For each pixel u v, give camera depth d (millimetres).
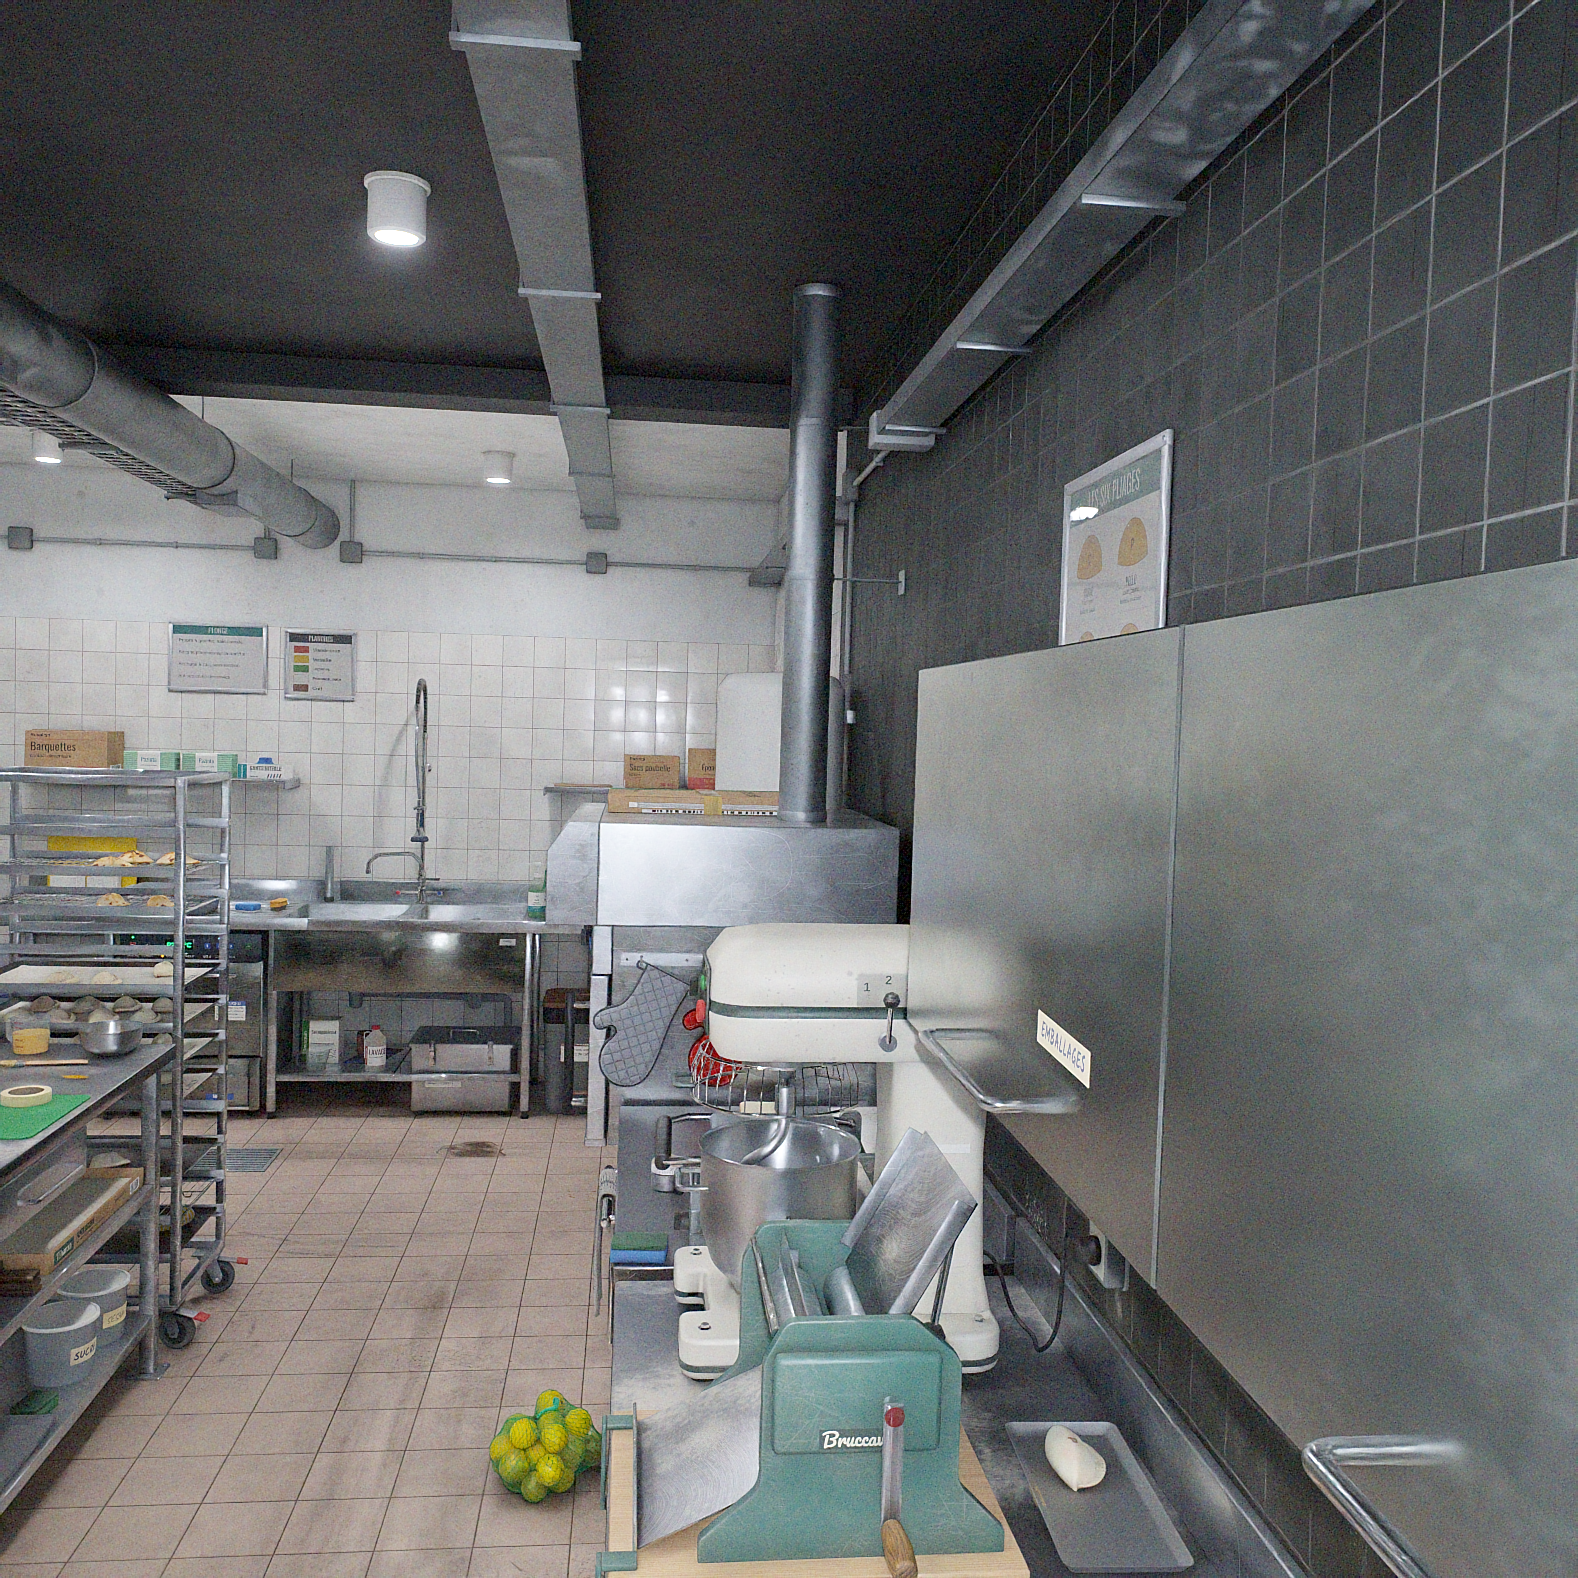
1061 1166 1060
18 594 6633
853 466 4583
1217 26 1371
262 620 6765
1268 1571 1433
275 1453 3435
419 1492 3282
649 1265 2382
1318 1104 670
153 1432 3516
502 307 3837
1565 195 1059
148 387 4152
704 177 2877
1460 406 1188
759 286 3582
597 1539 3116
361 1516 3176
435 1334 4120
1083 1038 1017
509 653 6905
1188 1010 828
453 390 4484
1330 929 663
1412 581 1255
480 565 6869
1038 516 2438
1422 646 591
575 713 6956
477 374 4490
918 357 3544
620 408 4587
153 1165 3784
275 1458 3411
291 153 2820
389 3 2211
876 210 3031
